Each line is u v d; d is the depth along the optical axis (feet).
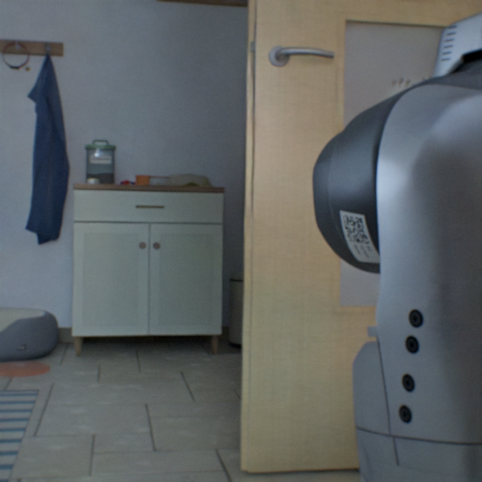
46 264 12.127
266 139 5.879
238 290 11.863
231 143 12.599
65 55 12.104
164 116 12.397
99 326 10.873
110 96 12.240
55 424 7.343
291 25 5.893
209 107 12.522
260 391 5.917
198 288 11.102
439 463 1.019
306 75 5.923
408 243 1.051
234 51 12.572
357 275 6.085
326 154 1.305
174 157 12.441
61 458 6.308
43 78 11.802
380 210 1.105
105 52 12.211
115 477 5.867
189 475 5.944
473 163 1.039
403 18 6.032
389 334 1.088
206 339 12.378
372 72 6.068
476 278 1.000
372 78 6.069
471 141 1.051
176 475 5.938
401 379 1.070
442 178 1.031
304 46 5.915
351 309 6.013
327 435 6.019
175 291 11.045
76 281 10.802
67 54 12.109
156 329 11.015
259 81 5.860
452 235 1.012
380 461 1.138
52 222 11.999
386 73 6.089
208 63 12.502
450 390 0.999
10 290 12.040
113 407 8.046
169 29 12.379
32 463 6.166
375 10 6.008
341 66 5.953
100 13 12.183
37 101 11.802
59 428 7.206
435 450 1.023
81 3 12.128
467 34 1.388
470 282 0.999
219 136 12.561
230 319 12.061
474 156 1.044
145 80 12.331
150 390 8.874
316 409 5.999
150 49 12.334
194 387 9.072
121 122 12.280
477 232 1.013
